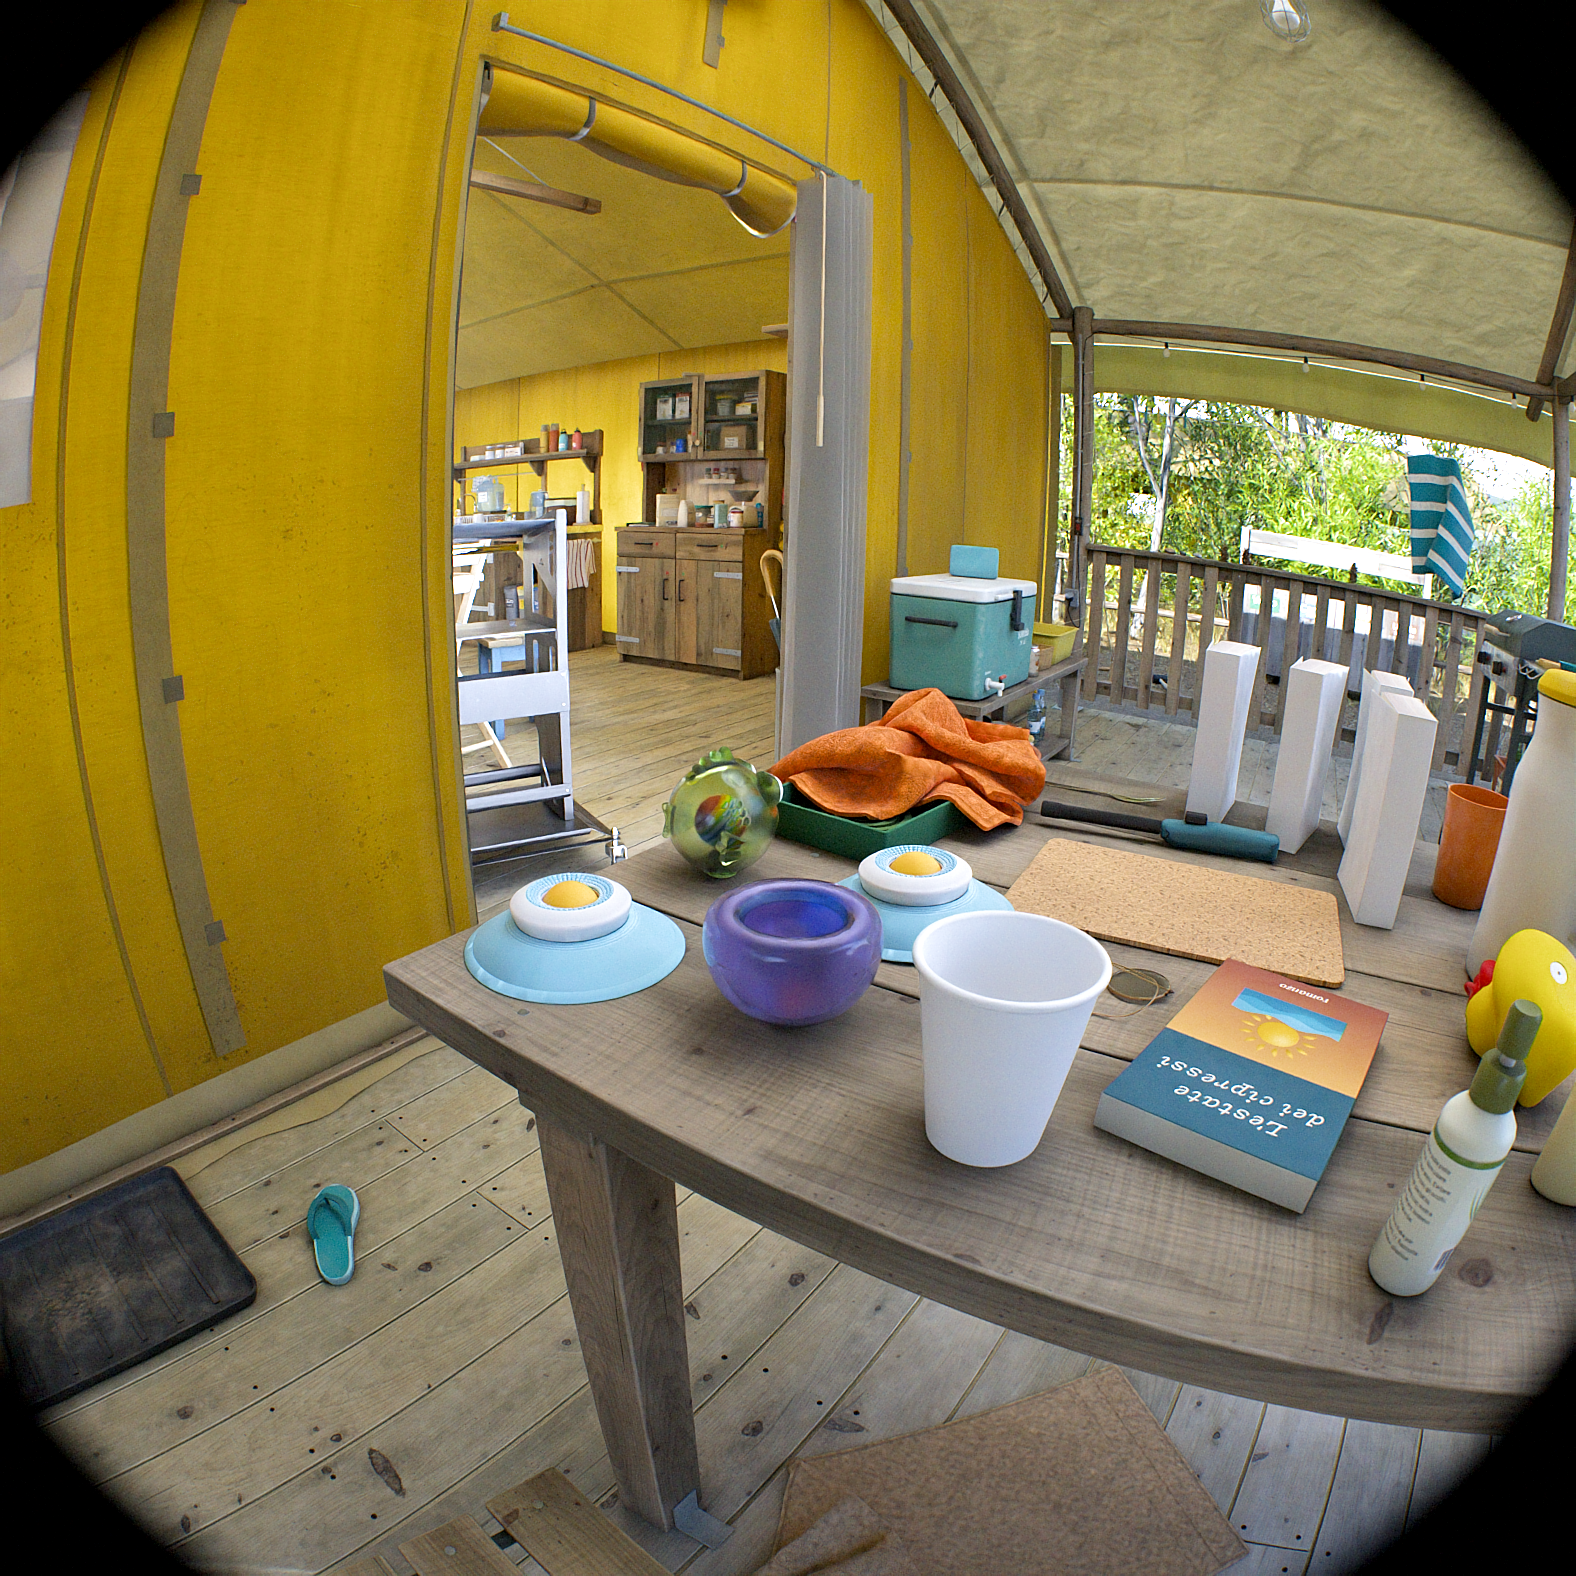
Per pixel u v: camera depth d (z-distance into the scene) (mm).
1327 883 688
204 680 1225
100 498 992
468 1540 373
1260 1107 375
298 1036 1478
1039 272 3895
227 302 1073
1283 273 3196
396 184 1255
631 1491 721
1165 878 695
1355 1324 251
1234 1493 698
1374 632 3692
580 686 5045
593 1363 645
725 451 5136
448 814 1734
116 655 1078
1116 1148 389
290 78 977
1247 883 681
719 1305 1104
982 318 3437
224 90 887
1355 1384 227
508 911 584
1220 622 6535
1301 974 530
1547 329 2447
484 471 6857
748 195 2110
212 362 1089
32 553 913
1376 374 3586
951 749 846
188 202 934
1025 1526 714
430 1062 1627
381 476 1435
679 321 5110
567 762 2480
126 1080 1157
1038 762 850
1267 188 2664
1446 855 629
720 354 5341
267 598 1298
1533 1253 248
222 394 1124
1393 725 573
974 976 424
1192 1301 286
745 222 2270
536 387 6321
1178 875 700
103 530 1011
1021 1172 378
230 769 1296
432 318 1425
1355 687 5577
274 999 1425
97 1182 1068
